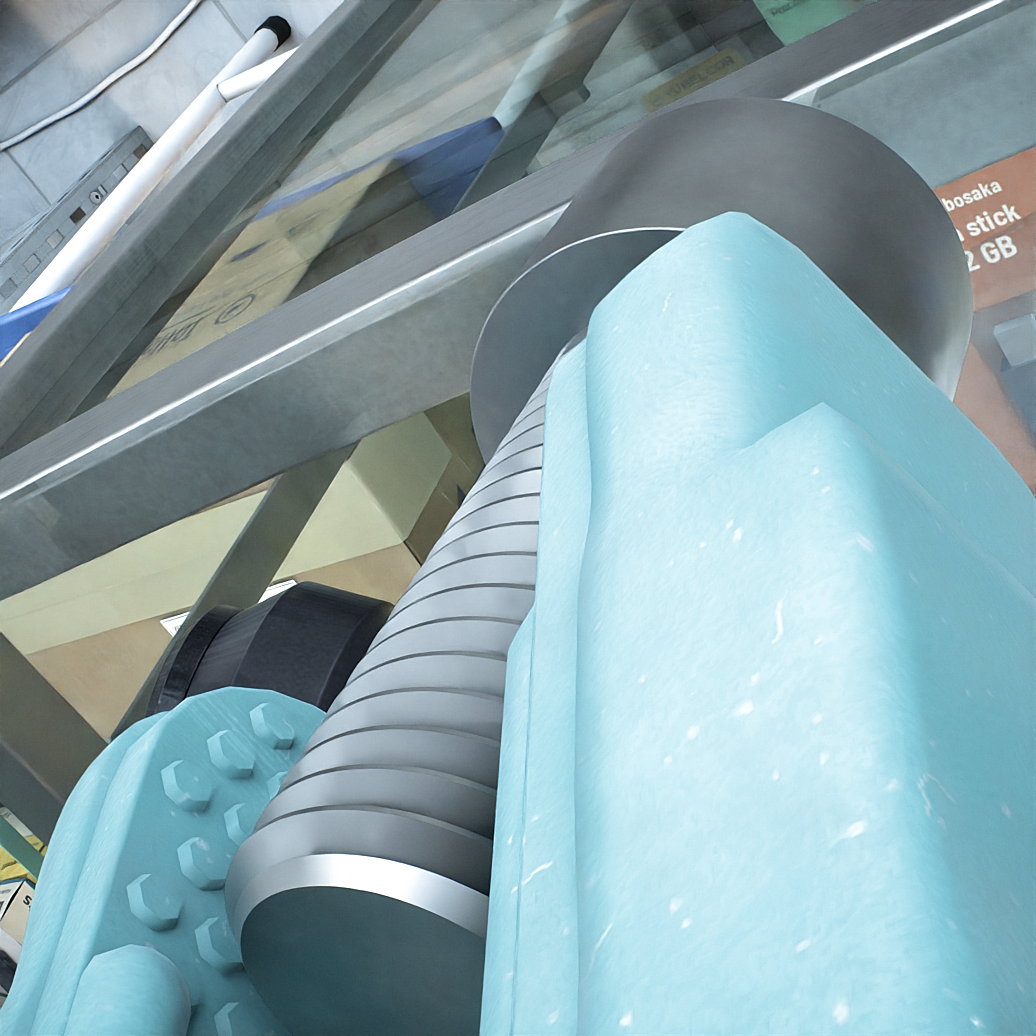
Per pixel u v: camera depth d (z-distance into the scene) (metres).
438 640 0.078
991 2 0.215
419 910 0.066
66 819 0.087
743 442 0.058
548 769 0.052
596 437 0.065
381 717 0.075
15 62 1.447
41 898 0.082
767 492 0.051
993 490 0.076
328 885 0.068
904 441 0.069
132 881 0.079
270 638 0.279
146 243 0.495
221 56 1.380
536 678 0.056
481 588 0.079
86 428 0.339
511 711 0.057
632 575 0.053
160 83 1.416
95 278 0.482
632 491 0.059
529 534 0.083
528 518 0.085
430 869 0.067
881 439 0.067
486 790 0.069
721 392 0.061
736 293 0.067
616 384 0.066
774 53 0.253
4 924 1.175
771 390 0.062
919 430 0.072
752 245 0.072
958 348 0.108
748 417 0.060
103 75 1.428
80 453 0.327
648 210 0.099
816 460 0.050
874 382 0.072
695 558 0.051
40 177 1.524
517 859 0.050
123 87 1.430
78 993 0.072
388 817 0.068
